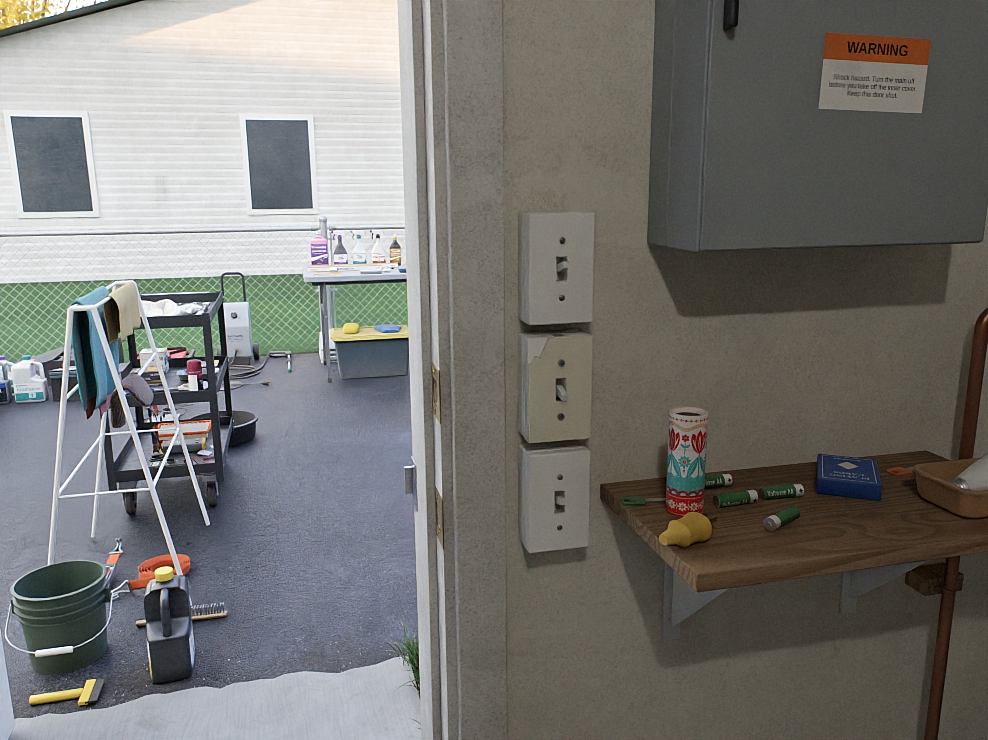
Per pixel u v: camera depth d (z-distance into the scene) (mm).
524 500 910
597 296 909
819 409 1016
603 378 933
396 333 5690
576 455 895
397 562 2918
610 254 903
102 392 2514
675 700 1057
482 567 930
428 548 976
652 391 952
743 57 763
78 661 2286
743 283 952
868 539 803
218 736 2006
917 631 1136
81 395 2469
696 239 798
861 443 1044
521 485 919
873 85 803
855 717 1142
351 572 2846
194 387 3281
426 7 818
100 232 6058
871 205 831
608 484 955
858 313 1000
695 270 933
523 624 976
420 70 856
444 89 816
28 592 2343
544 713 1010
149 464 3365
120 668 2292
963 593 1143
